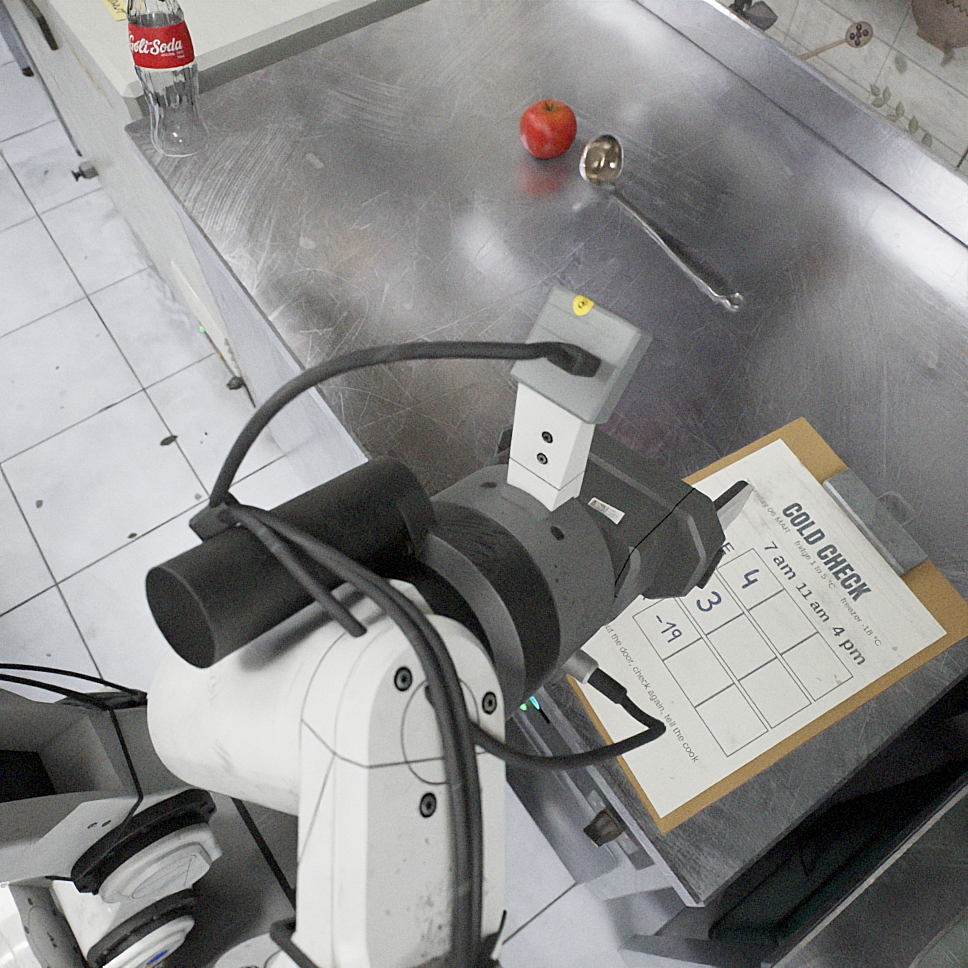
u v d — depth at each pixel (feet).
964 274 2.738
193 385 5.911
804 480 2.333
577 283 2.712
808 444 2.396
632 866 2.678
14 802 1.971
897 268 2.749
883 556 2.211
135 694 2.683
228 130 3.081
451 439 2.418
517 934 4.232
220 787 0.884
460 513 0.990
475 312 2.652
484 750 0.780
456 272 2.735
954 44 2.587
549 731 2.610
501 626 0.915
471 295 2.686
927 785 3.200
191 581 0.747
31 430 5.724
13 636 5.000
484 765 0.796
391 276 2.726
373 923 0.679
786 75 3.047
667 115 3.125
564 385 0.908
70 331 6.152
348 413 2.462
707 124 3.101
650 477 1.245
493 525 0.979
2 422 5.756
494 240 2.806
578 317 0.894
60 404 5.830
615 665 2.073
